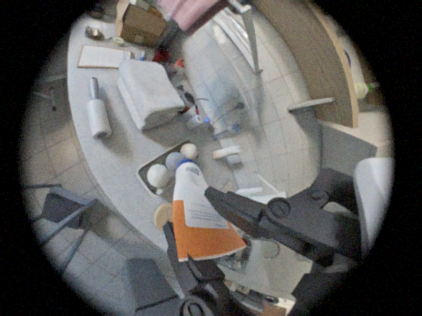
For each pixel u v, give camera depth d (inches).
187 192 2.60
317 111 8.46
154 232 8.43
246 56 10.80
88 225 12.28
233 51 11.50
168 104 9.24
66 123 12.22
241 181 26.63
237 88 15.36
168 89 9.45
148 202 9.18
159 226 8.65
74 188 13.61
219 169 21.96
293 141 14.25
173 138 13.99
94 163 5.53
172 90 9.84
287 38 4.94
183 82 18.49
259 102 14.87
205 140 20.15
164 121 13.02
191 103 13.35
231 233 2.10
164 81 9.06
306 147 12.90
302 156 14.08
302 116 11.22
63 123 11.17
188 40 13.16
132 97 6.82
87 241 10.95
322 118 7.75
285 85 10.52
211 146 21.40
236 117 19.02
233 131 21.02
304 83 8.27
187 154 12.73
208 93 19.35
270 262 22.76
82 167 17.40
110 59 5.78
